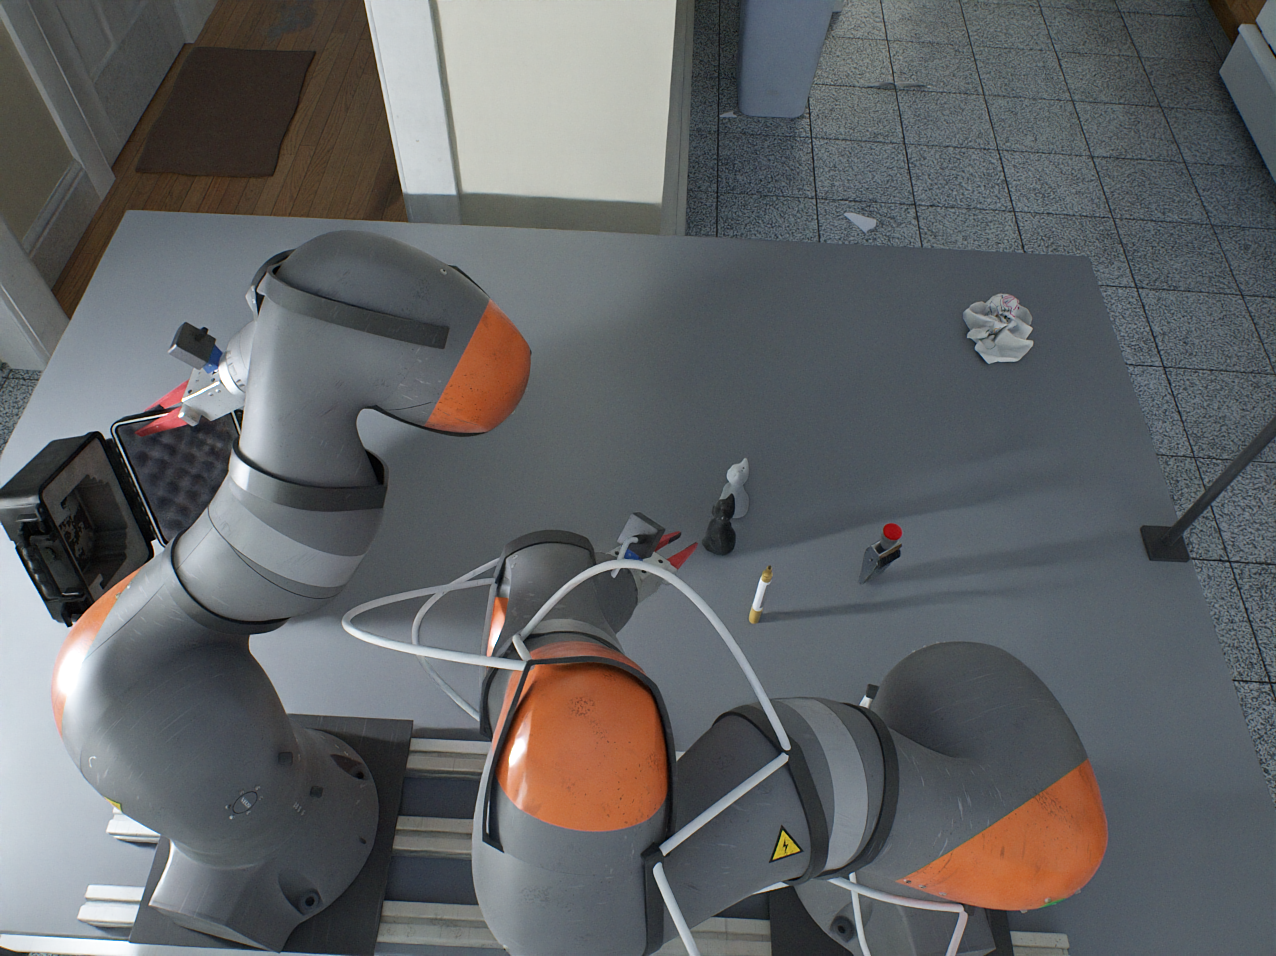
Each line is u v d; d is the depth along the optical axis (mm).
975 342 1739
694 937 1133
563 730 615
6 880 1179
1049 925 1181
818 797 702
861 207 3040
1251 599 2268
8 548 1445
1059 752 807
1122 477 1575
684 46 3192
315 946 1105
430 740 1253
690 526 1499
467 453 1568
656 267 1829
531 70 1781
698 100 3343
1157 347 2731
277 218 1881
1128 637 1409
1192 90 3464
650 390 1654
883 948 1054
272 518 776
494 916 641
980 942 988
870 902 1049
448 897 1182
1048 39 3629
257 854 998
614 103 1826
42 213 2700
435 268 772
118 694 809
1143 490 1561
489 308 792
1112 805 1267
